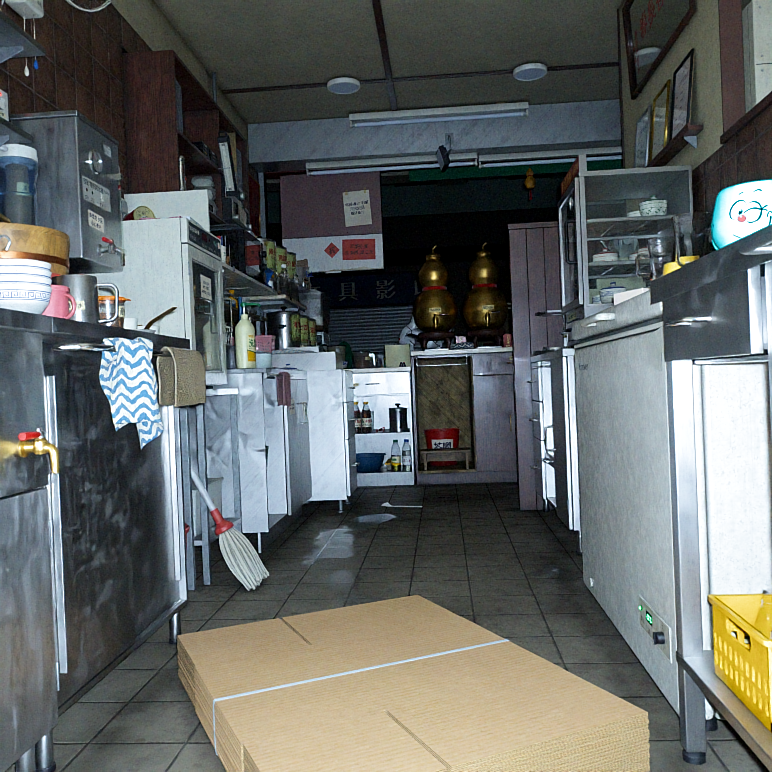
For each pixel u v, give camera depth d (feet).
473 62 15.221
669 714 5.131
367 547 10.767
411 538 11.263
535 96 17.201
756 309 3.201
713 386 4.685
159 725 5.283
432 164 18.192
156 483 6.600
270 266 15.219
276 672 5.257
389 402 18.661
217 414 10.656
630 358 5.589
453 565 9.513
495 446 16.767
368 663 5.355
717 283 3.558
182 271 9.111
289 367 13.324
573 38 14.323
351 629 6.115
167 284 9.112
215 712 4.806
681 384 4.449
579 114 17.640
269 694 4.884
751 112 7.845
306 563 9.944
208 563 9.057
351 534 11.749
